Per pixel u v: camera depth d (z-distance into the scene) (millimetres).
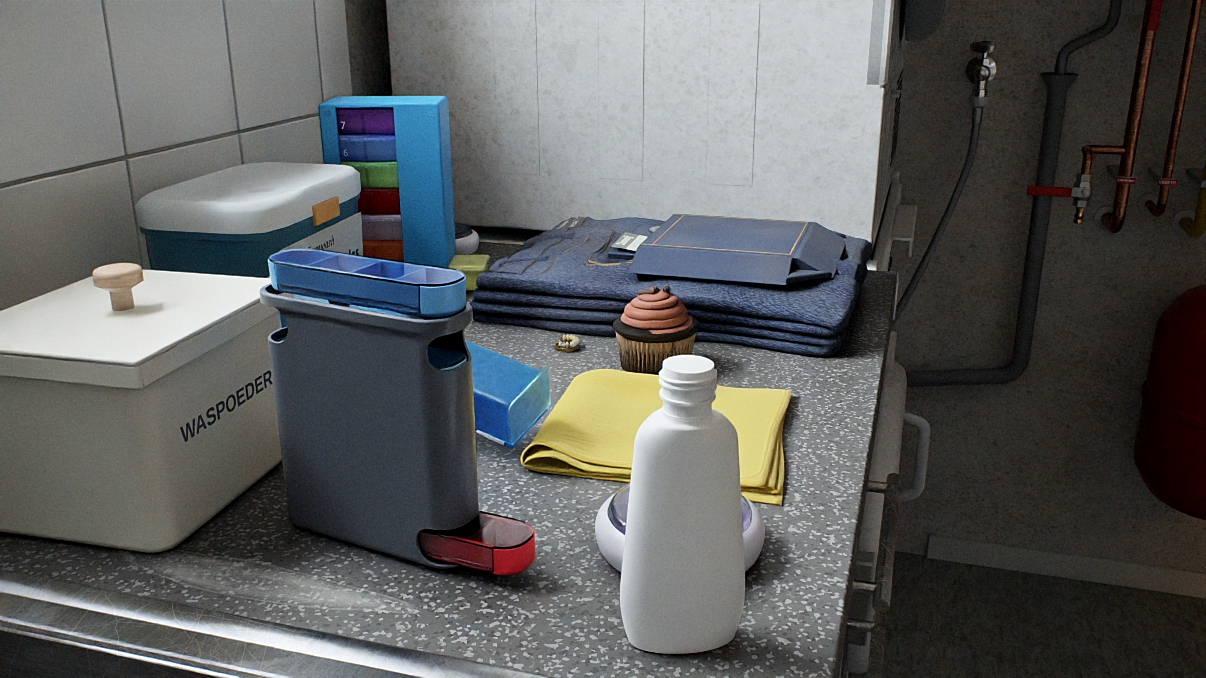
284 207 781
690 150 1114
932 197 2014
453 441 510
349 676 452
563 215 1181
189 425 555
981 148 1960
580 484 626
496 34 1136
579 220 1066
